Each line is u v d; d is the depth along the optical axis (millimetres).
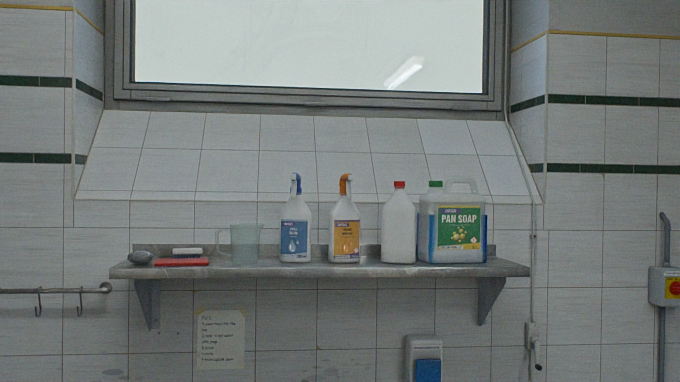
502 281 1730
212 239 1830
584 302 1980
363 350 1892
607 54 1978
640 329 2006
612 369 1996
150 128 2029
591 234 1980
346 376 1887
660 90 2003
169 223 1814
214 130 2053
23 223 1763
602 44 1976
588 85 1972
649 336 2010
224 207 1834
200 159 1948
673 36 2004
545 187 1956
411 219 1702
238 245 1836
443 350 1924
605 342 1991
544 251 1961
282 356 1861
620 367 1999
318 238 1870
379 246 1889
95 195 1797
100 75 2038
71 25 1772
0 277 1758
